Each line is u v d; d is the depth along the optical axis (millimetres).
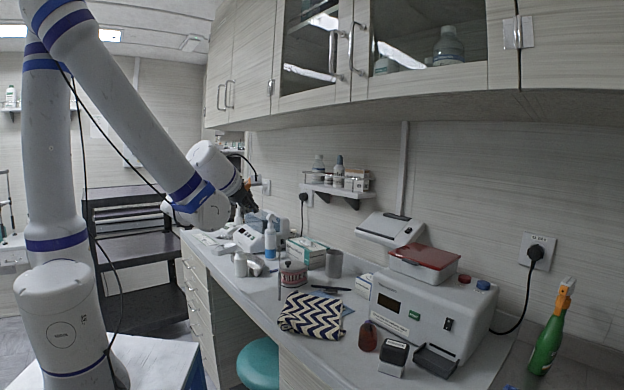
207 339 1234
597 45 241
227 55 1143
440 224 780
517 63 336
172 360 591
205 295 1145
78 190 1826
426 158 800
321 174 1032
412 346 601
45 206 453
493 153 642
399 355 489
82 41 369
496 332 618
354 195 907
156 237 1920
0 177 1390
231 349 1220
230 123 1164
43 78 406
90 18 370
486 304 517
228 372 1225
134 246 1694
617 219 417
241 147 5197
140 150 501
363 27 552
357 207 1022
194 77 2297
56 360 340
